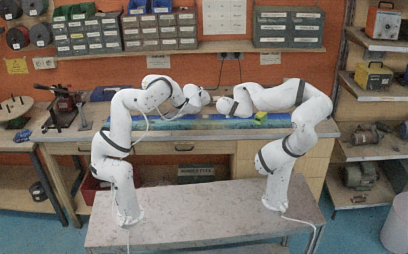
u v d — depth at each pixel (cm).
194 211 138.2
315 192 188.8
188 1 183.4
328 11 183.4
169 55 203.2
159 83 119.5
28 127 192.3
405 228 172.1
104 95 198.8
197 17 188.8
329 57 200.6
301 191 145.2
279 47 181.5
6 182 237.1
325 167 177.1
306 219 130.8
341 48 191.6
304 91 107.4
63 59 186.8
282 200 135.3
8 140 180.3
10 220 223.2
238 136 164.1
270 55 201.4
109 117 183.0
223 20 188.9
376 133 191.9
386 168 225.6
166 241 124.7
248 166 177.4
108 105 195.7
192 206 140.7
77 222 214.9
